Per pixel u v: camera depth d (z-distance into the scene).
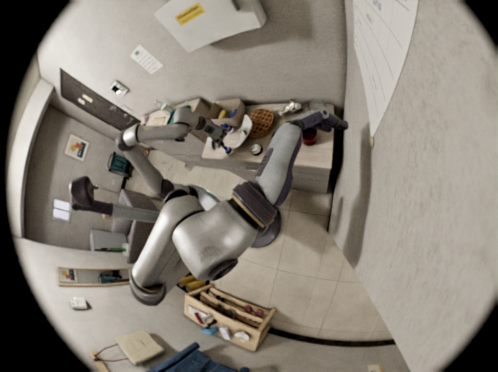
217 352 0.701
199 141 1.051
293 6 0.325
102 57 0.440
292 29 0.424
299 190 1.549
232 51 0.570
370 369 0.405
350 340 0.890
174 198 0.208
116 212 0.389
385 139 0.167
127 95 0.910
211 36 0.413
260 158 0.835
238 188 0.190
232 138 0.934
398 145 0.126
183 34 0.390
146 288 0.198
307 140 0.709
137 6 0.236
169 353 0.500
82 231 1.639
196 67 0.678
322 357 0.717
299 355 0.773
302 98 0.823
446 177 0.051
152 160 2.548
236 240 0.168
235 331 0.900
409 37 0.059
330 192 1.446
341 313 1.054
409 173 0.101
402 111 0.111
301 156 0.767
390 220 0.129
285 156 0.191
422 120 0.077
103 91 0.797
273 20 0.397
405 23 0.055
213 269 0.157
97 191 2.105
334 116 0.220
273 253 1.457
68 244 1.214
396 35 0.079
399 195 0.117
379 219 0.163
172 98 0.978
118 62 0.535
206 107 1.025
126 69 0.616
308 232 1.412
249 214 0.177
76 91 0.672
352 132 0.477
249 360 0.679
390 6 0.061
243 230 0.172
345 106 0.708
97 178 2.100
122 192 1.490
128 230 1.629
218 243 0.161
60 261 0.484
